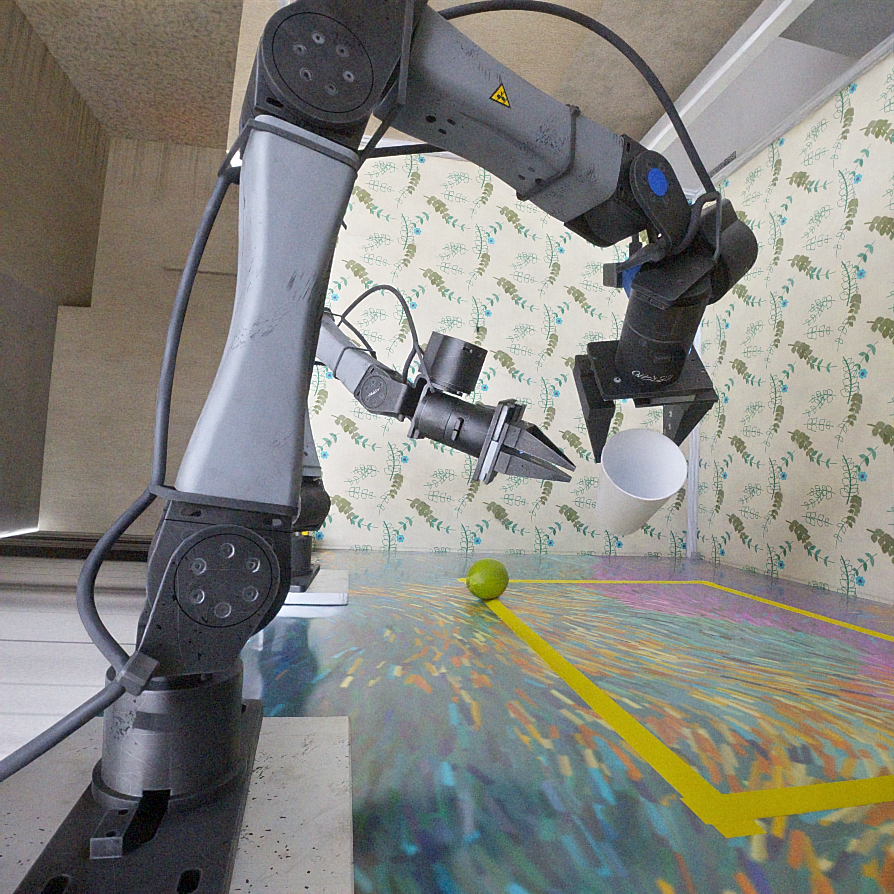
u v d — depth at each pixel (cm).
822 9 126.2
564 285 143.5
